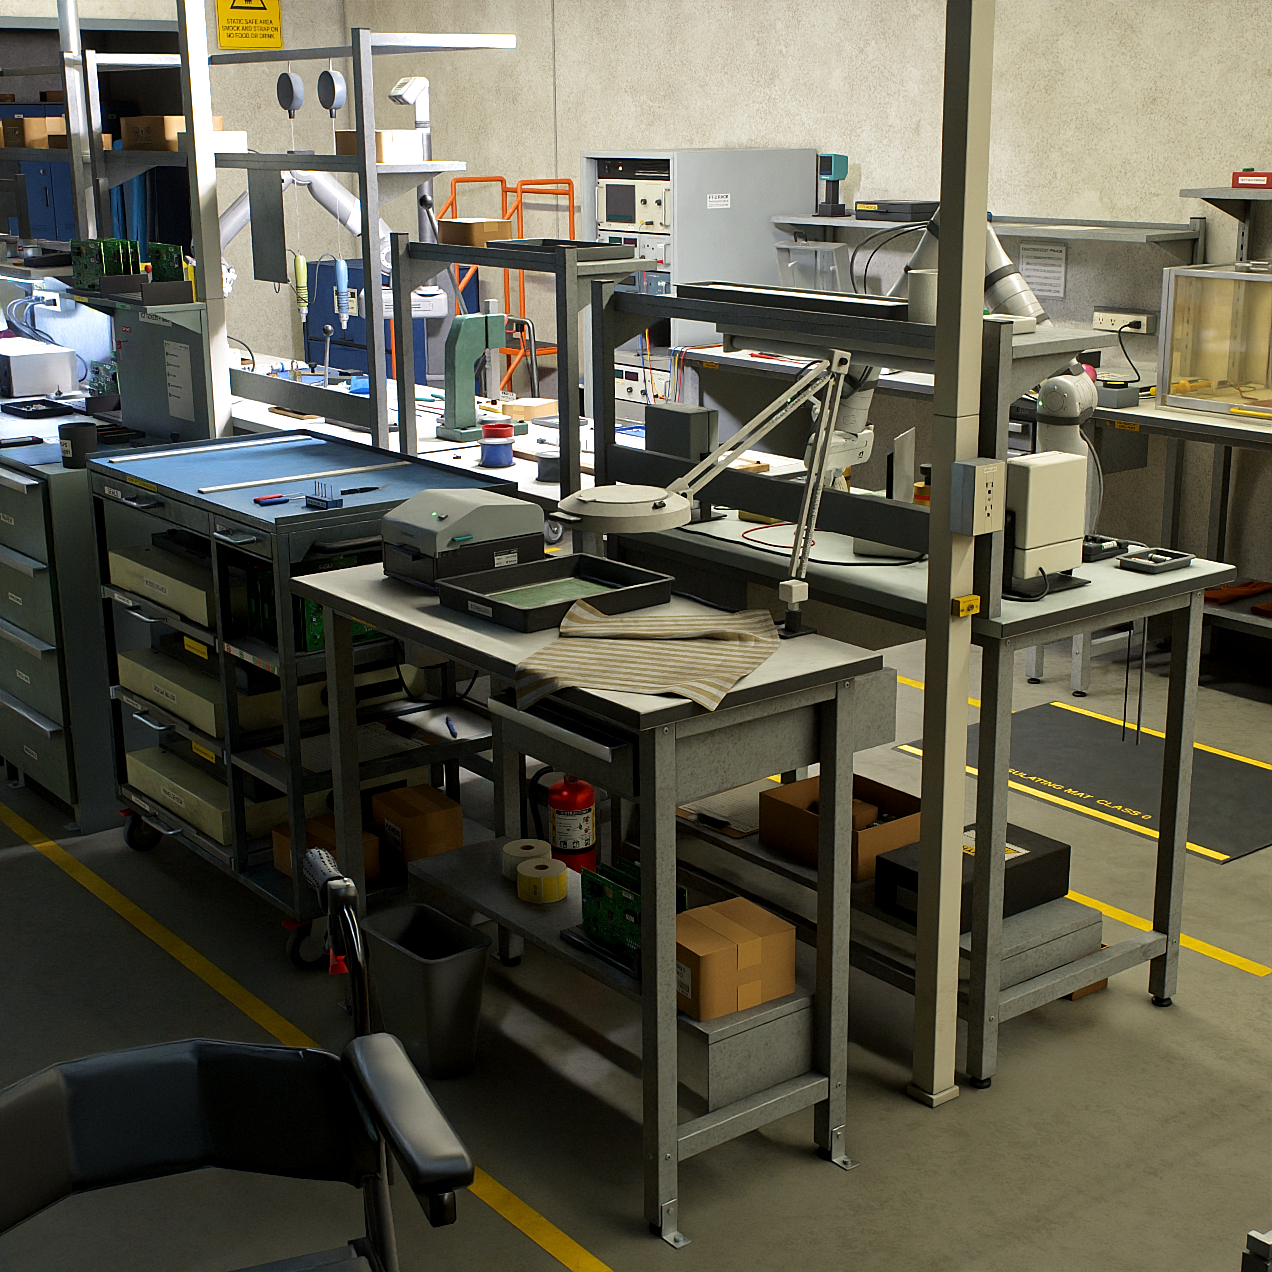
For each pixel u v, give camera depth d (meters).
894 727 3.189
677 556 3.933
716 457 2.959
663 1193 3.016
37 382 5.920
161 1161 2.092
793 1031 3.183
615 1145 3.306
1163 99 6.051
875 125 7.063
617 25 8.166
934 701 3.248
